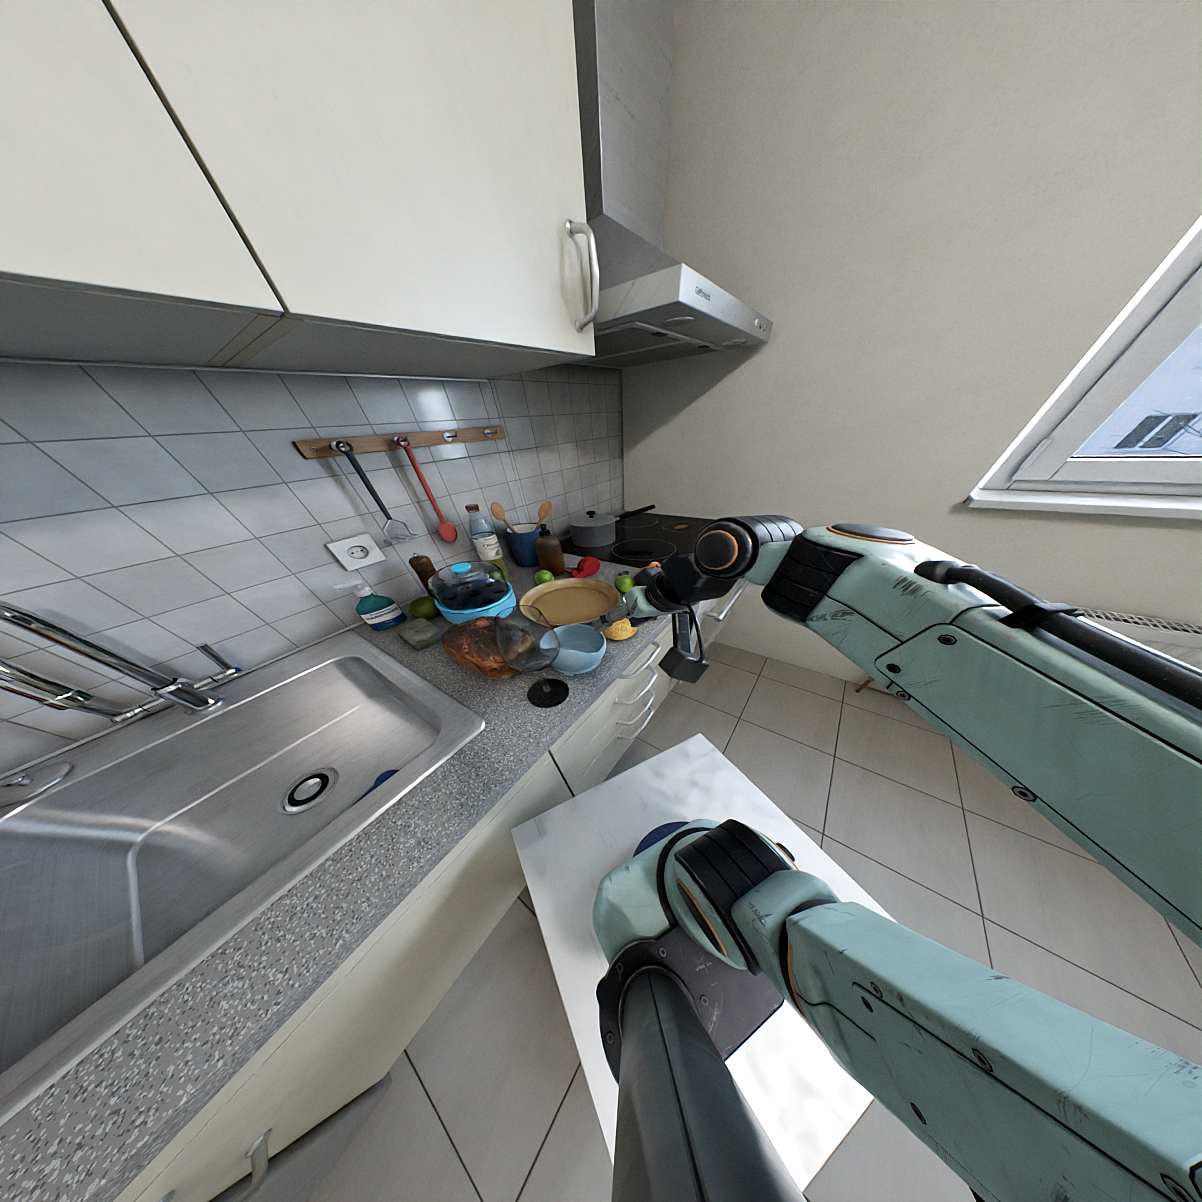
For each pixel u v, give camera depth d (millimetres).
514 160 375
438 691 530
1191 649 746
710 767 552
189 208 233
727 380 966
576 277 497
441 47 297
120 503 434
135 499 442
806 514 1089
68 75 188
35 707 445
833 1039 132
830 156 638
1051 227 567
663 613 284
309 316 301
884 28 536
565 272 480
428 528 788
